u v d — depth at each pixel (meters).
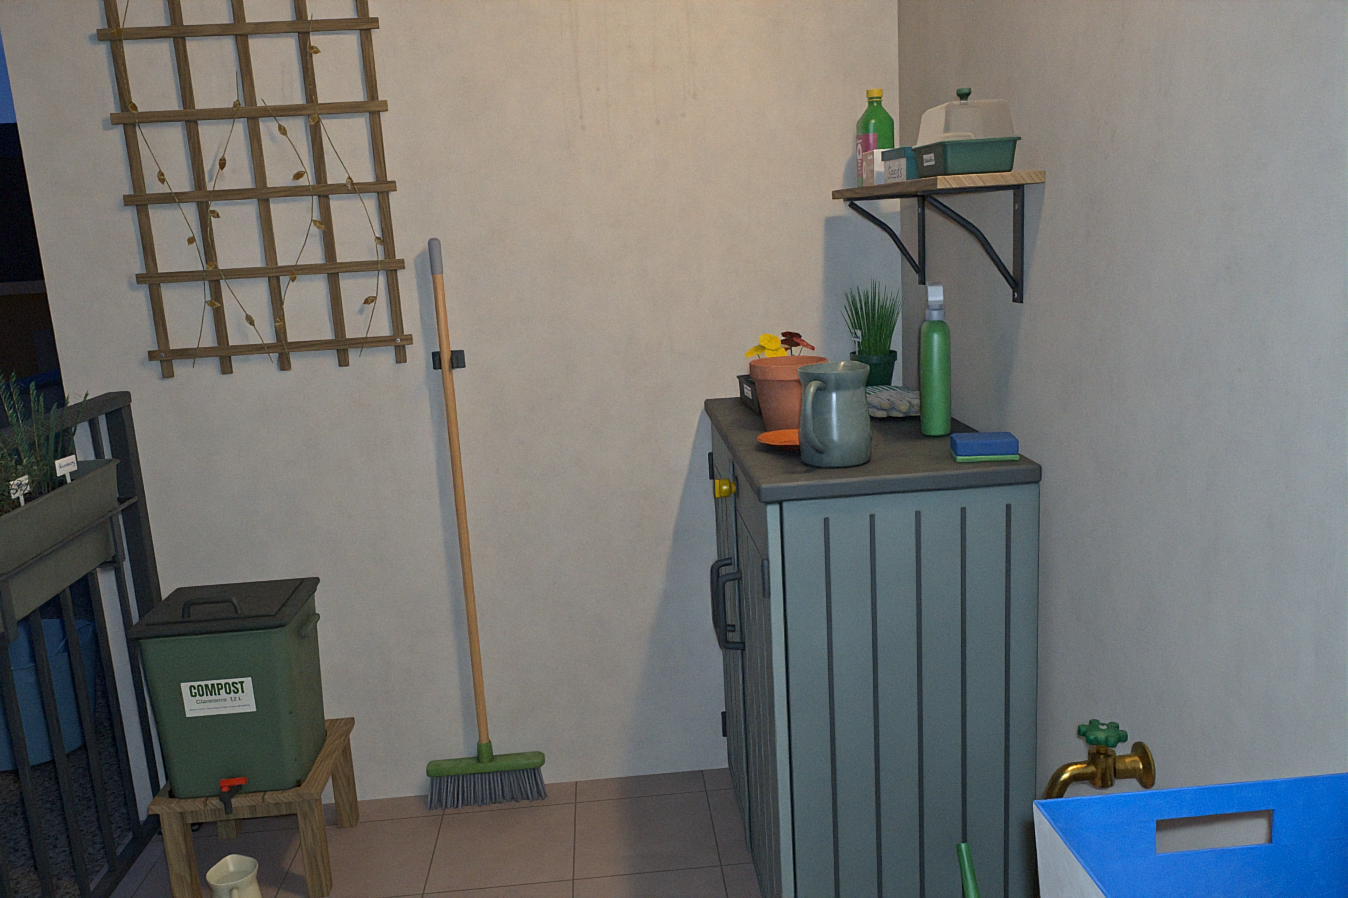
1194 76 1.205
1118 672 1.491
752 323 2.413
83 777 2.767
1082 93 1.477
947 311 2.111
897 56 2.321
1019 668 1.721
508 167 2.307
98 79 2.213
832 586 1.669
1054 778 1.424
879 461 1.725
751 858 2.250
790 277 2.399
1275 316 1.090
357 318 2.347
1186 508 1.284
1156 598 1.371
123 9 2.190
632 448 2.450
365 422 2.393
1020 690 1.729
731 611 2.256
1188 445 1.270
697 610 2.539
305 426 2.385
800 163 2.351
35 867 2.374
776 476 1.665
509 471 2.439
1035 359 1.699
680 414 2.442
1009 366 1.810
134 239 2.280
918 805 1.756
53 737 1.963
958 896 1.795
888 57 2.320
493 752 2.572
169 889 2.260
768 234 2.376
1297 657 1.094
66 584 1.645
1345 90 0.969
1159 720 1.386
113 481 1.800
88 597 4.203
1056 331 1.614
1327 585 1.040
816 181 2.361
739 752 2.297
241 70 2.218
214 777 2.127
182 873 2.167
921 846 1.770
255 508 2.413
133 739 2.499
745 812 2.171
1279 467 1.101
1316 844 0.900
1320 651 1.057
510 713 2.555
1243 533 1.172
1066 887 0.829
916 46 2.190
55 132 2.227
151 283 2.281
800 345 2.431
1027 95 1.660
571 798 2.525
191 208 2.276
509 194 2.318
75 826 2.002
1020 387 1.768
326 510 2.426
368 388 2.378
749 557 1.887
